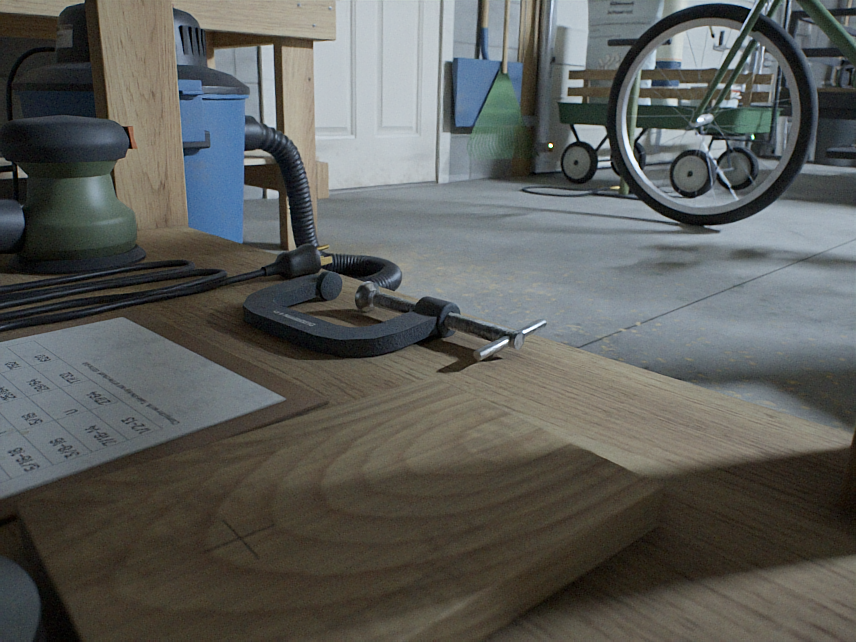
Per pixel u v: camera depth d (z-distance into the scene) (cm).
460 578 21.4
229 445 29.1
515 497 25.9
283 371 42.1
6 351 43.1
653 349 108.0
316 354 45.1
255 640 18.7
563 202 265.0
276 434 30.2
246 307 50.5
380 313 54.0
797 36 503.7
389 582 21.1
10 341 44.8
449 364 43.9
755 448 34.0
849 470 28.5
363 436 30.2
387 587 20.9
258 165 188.9
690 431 35.6
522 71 337.0
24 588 18.8
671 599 23.4
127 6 77.1
